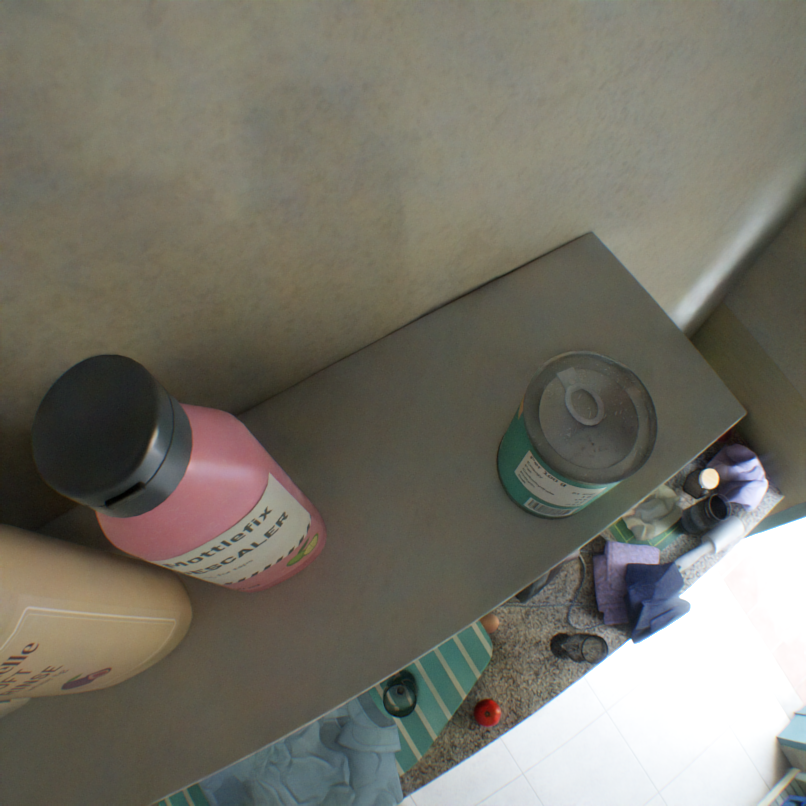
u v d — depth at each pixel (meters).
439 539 0.317
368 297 0.327
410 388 0.360
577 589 1.103
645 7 0.232
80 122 0.143
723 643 1.828
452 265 0.351
